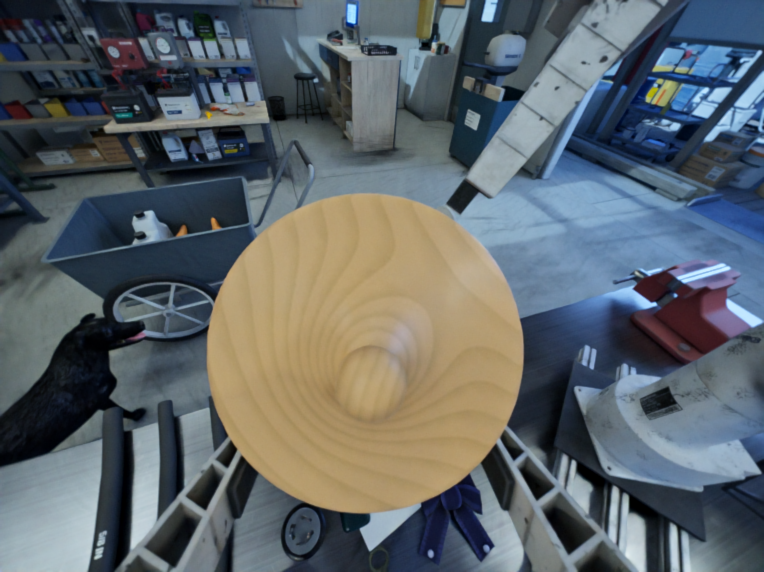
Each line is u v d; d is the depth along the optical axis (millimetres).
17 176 2714
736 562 343
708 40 2779
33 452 825
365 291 62
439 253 70
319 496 68
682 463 329
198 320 1517
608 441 389
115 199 1464
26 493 371
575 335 575
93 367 969
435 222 72
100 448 410
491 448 71
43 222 2300
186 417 443
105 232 1485
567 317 608
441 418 66
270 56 4028
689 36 2913
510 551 344
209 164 2675
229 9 3579
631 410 370
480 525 355
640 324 588
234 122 2417
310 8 3805
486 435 70
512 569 333
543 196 2862
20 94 3113
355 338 52
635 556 344
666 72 3443
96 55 2322
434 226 71
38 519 353
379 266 66
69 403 904
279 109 4523
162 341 1494
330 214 71
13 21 2928
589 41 70
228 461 77
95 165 2868
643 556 344
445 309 66
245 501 71
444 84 4290
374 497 68
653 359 540
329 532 351
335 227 70
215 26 3389
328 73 4349
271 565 330
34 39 3045
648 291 601
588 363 512
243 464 71
